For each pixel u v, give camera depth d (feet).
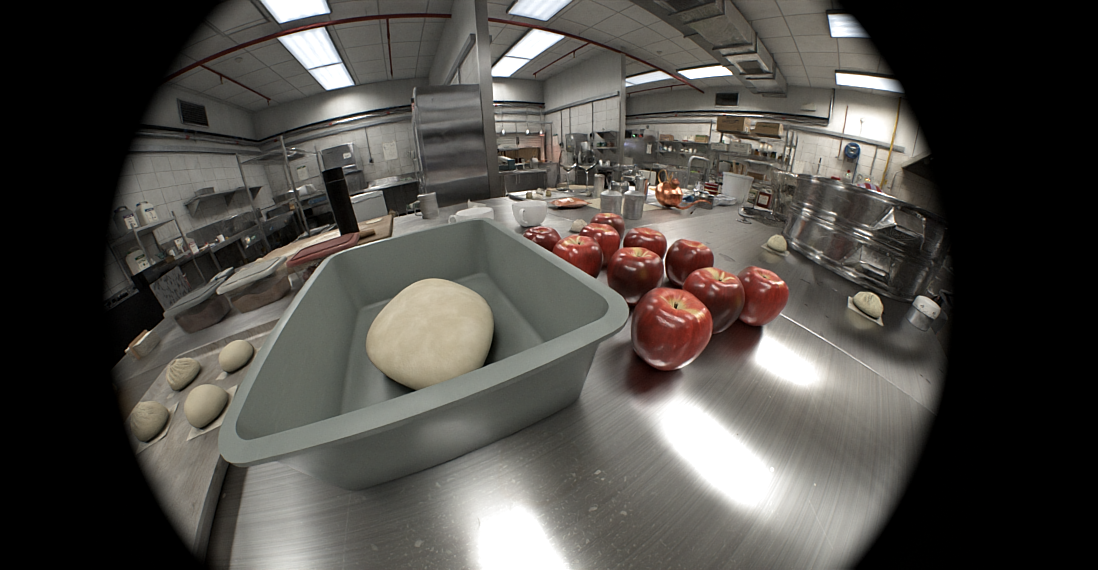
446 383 0.331
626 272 0.917
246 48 3.401
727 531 0.286
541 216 2.083
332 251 1.300
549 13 6.691
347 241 1.375
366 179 14.452
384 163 14.568
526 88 16.305
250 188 8.073
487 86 5.911
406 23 6.261
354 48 6.866
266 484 0.349
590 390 0.670
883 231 0.742
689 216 2.566
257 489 0.328
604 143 13.143
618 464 0.473
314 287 0.683
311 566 0.230
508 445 0.538
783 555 0.196
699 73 10.780
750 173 7.980
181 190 3.977
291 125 10.000
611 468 0.467
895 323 0.601
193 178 4.537
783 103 9.041
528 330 0.905
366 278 1.048
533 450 0.524
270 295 1.198
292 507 0.325
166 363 0.617
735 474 0.384
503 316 0.994
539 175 18.757
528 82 16.093
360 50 7.216
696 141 15.722
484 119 6.415
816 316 0.807
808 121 8.069
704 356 0.728
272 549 0.225
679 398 0.604
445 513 0.390
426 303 0.736
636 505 0.385
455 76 7.609
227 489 0.289
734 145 8.211
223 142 6.008
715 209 3.103
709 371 0.669
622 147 12.929
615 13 6.474
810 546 0.180
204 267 5.354
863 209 0.851
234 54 3.263
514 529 0.367
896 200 0.595
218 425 0.430
